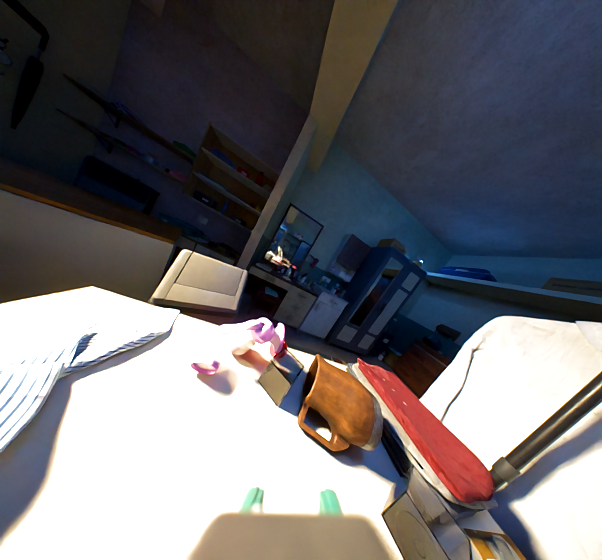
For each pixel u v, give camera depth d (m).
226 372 0.298
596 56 0.663
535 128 0.929
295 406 0.306
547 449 0.363
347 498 0.215
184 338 0.321
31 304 0.236
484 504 0.266
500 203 1.449
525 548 0.327
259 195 1.746
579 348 0.386
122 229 0.643
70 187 0.740
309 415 0.304
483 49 0.780
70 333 0.227
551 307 1.516
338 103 0.963
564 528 0.307
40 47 0.917
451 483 0.249
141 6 1.177
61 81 1.057
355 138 1.593
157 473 0.156
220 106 1.449
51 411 0.157
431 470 0.264
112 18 1.121
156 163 1.337
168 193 1.570
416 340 2.305
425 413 0.420
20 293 0.558
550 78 0.761
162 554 0.123
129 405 0.190
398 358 2.509
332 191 1.912
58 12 0.937
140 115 1.356
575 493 0.318
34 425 0.146
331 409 0.271
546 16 0.641
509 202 1.399
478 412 0.470
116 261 0.679
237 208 1.739
